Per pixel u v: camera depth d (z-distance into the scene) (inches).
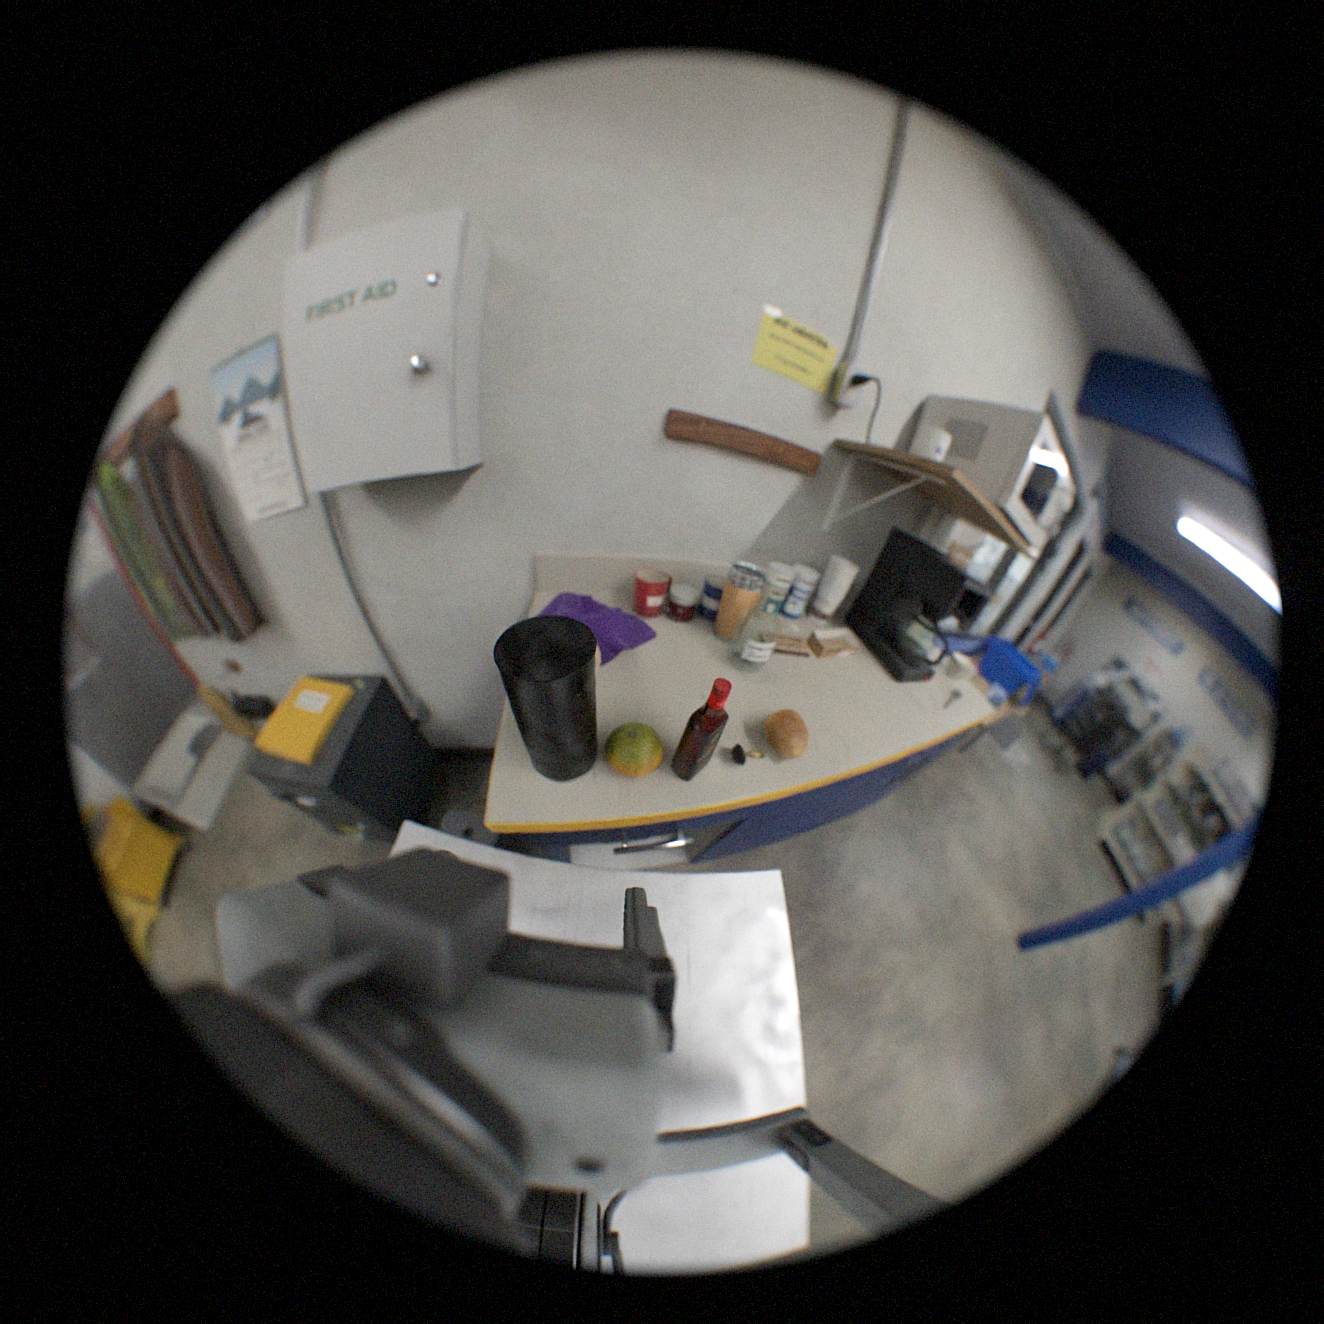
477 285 8.20
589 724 12.41
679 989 9.00
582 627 11.77
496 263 8.07
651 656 22.96
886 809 51.75
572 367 15.63
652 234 8.74
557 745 11.61
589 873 12.80
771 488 25.94
